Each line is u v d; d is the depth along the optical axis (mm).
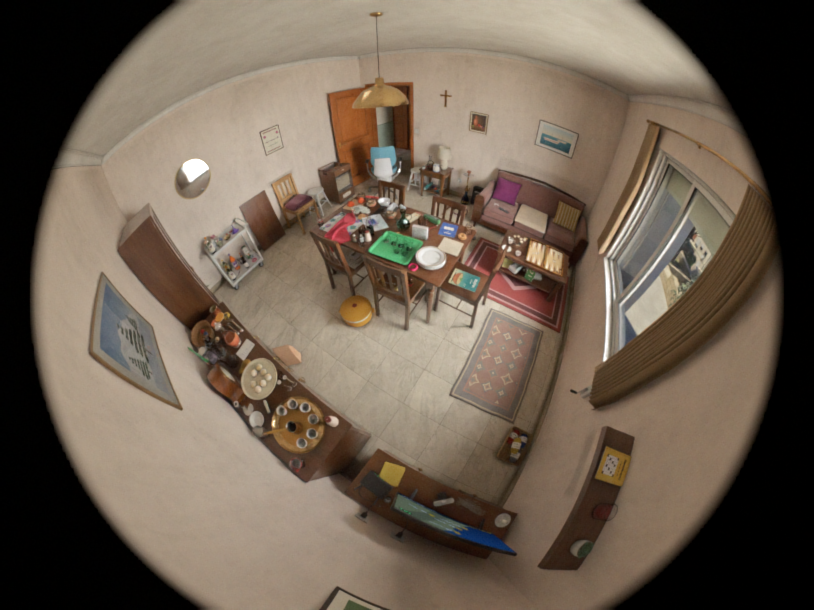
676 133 483
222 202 2468
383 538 758
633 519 246
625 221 1553
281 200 3318
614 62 547
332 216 2570
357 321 2426
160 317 1075
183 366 948
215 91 1403
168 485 215
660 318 700
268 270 3132
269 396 1249
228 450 677
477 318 2588
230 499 393
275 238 3506
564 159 2604
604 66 754
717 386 210
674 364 520
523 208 3250
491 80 2286
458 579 483
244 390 1155
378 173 3739
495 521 962
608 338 1360
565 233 2925
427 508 1022
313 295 2828
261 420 1139
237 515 344
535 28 637
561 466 1045
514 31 840
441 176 3679
